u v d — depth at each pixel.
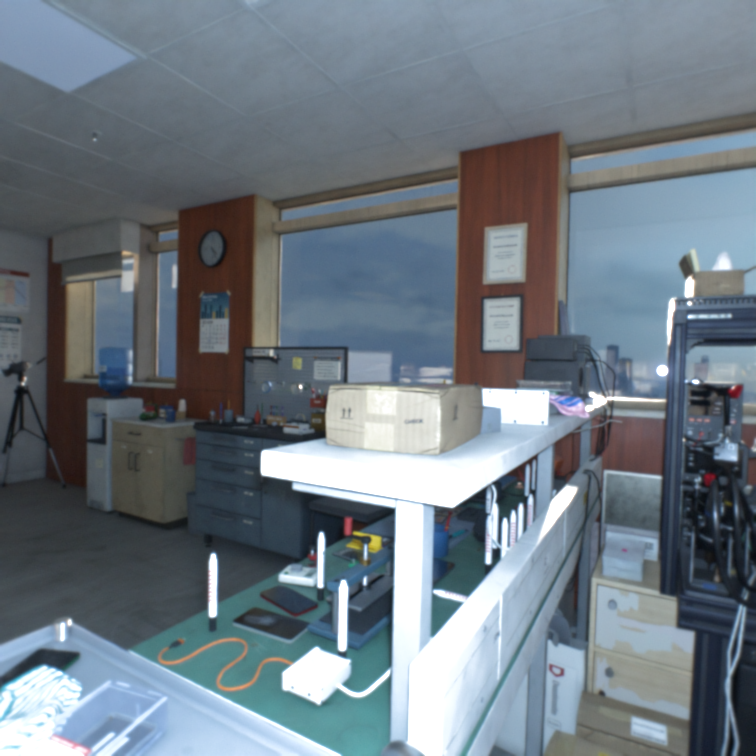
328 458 0.676
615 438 2.576
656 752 1.265
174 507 3.807
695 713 1.182
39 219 4.590
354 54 2.068
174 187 3.697
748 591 1.170
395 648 0.654
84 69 2.186
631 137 2.693
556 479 1.938
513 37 1.930
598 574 1.551
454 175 3.256
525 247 2.779
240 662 0.867
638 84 2.225
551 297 2.728
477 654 0.703
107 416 4.115
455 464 0.654
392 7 1.787
